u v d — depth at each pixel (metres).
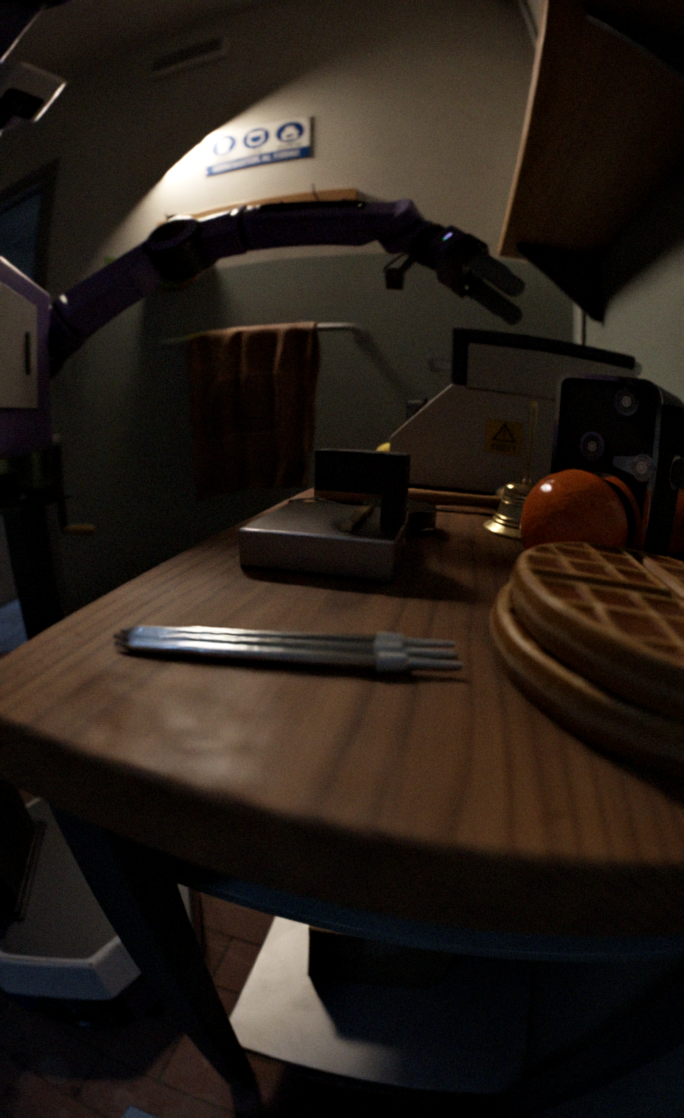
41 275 1.167
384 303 0.986
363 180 0.833
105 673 0.177
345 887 0.121
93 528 1.140
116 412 1.327
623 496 0.272
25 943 0.561
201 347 1.092
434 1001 0.530
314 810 0.117
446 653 0.185
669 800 0.107
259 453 1.171
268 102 0.746
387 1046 0.468
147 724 0.149
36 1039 0.553
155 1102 0.490
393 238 0.479
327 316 1.041
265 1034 0.490
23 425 0.463
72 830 0.201
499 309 0.479
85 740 0.139
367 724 0.151
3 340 0.368
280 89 0.713
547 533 0.257
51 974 0.537
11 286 0.358
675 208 0.277
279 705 0.161
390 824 0.112
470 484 0.582
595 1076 0.210
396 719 0.153
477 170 0.734
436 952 0.493
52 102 0.786
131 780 0.129
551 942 0.208
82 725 0.146
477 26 0.412
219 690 0.169
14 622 2.314
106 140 0.880
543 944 0.208
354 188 0.838
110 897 0.225
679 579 0.187
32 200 1.115
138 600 0.249
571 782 0.121
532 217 0.518
